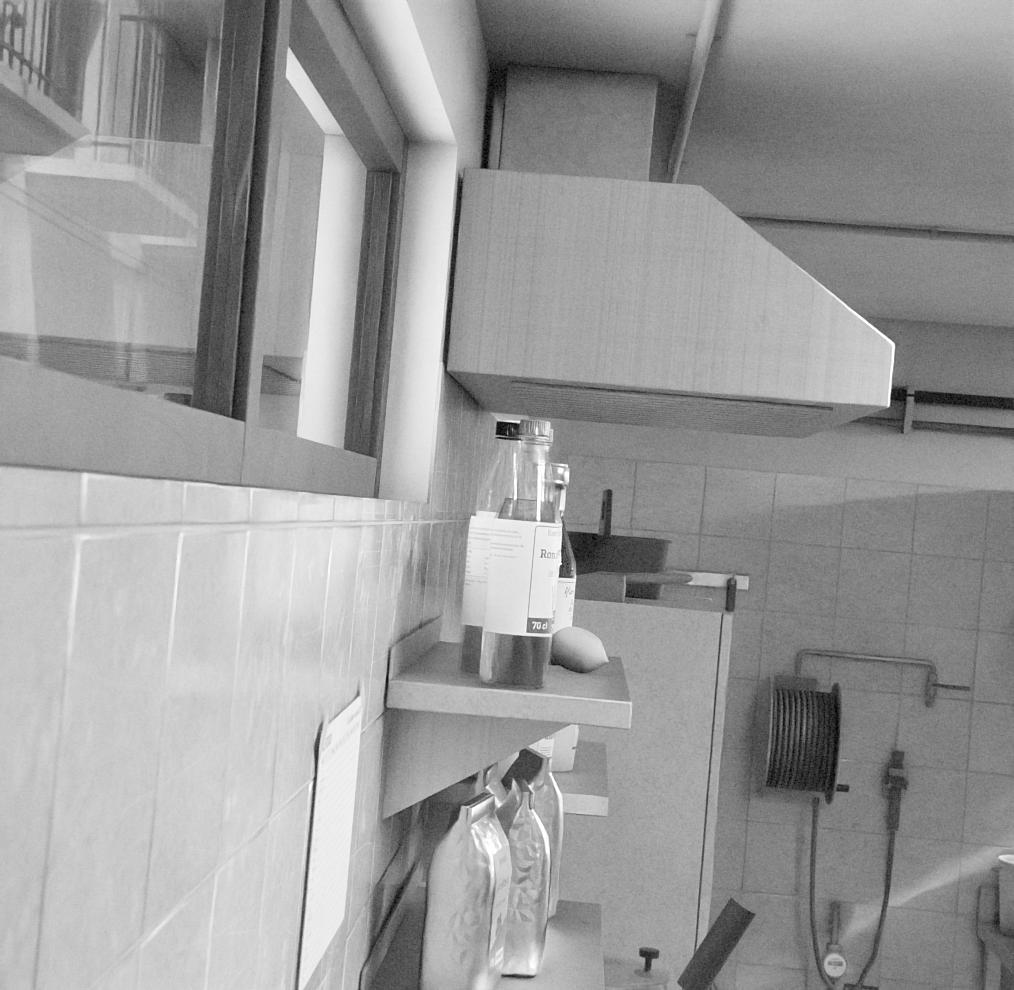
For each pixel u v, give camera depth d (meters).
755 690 6.068
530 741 2.280
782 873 6.060
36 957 0.831
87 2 1.117
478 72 2.866
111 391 1.148
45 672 0.798
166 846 1.071
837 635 6.061
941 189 3.821
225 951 1.296
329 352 2.195
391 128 2.414
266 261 1.616
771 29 2.721
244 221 1.581
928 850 6.045
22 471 0.741
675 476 6.084
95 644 0.874
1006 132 3.267
